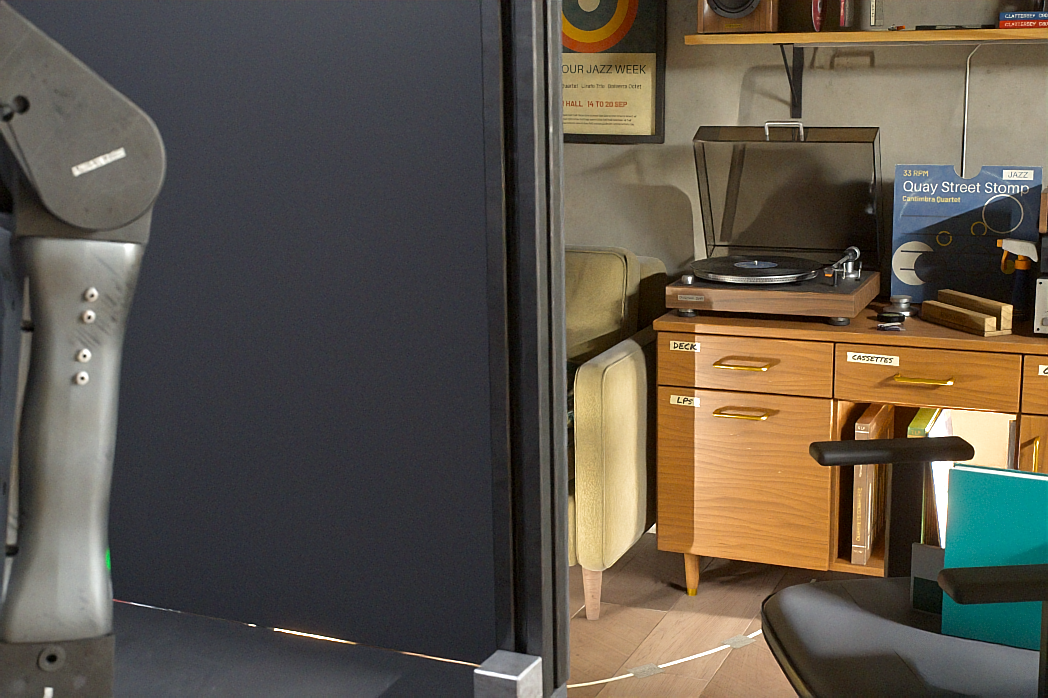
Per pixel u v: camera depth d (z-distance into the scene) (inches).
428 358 43.10
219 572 48.06
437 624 44.82
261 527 46.96
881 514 132.90
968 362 118.70
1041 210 116.35
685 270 145.72
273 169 44.10
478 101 40.79
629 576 140.28
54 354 26.74
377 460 44.57
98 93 25.70
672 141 143.63
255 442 46.40
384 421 44.18
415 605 45.02
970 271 130.29
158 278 46.75
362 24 41.86
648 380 131.63
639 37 142.59
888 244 137.32
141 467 48.60
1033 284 128.52
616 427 125.01
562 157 40.19
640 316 141.04
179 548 48.59
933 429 124.04
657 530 133.43
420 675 43.86
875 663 75.42
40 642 27.46
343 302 43.97
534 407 40.14
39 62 25.12
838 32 126.63
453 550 44.05
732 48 139.49
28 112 25.17
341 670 44.32
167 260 46.46
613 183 146.91
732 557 130.23
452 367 42.82
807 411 124.85
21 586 27.09
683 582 138.48
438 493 43.87
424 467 43.90
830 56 136.02
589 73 145.34
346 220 43.36
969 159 132.94
